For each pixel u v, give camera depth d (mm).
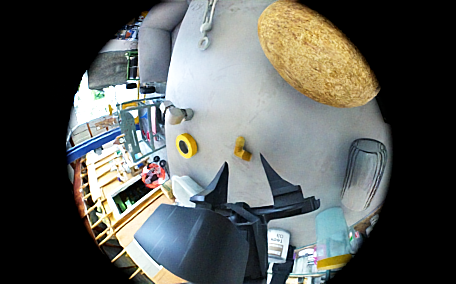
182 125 237
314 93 58
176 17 283
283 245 186
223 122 182
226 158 214
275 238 212
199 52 137
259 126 156
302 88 64
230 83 146
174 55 160
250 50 107
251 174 202
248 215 76
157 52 427
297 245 245
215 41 117
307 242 215
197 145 240
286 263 188
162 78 585
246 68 124
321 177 134
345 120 85
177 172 360
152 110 1567
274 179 104
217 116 183
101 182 1741
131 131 843
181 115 175
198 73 160
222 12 78
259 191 211
